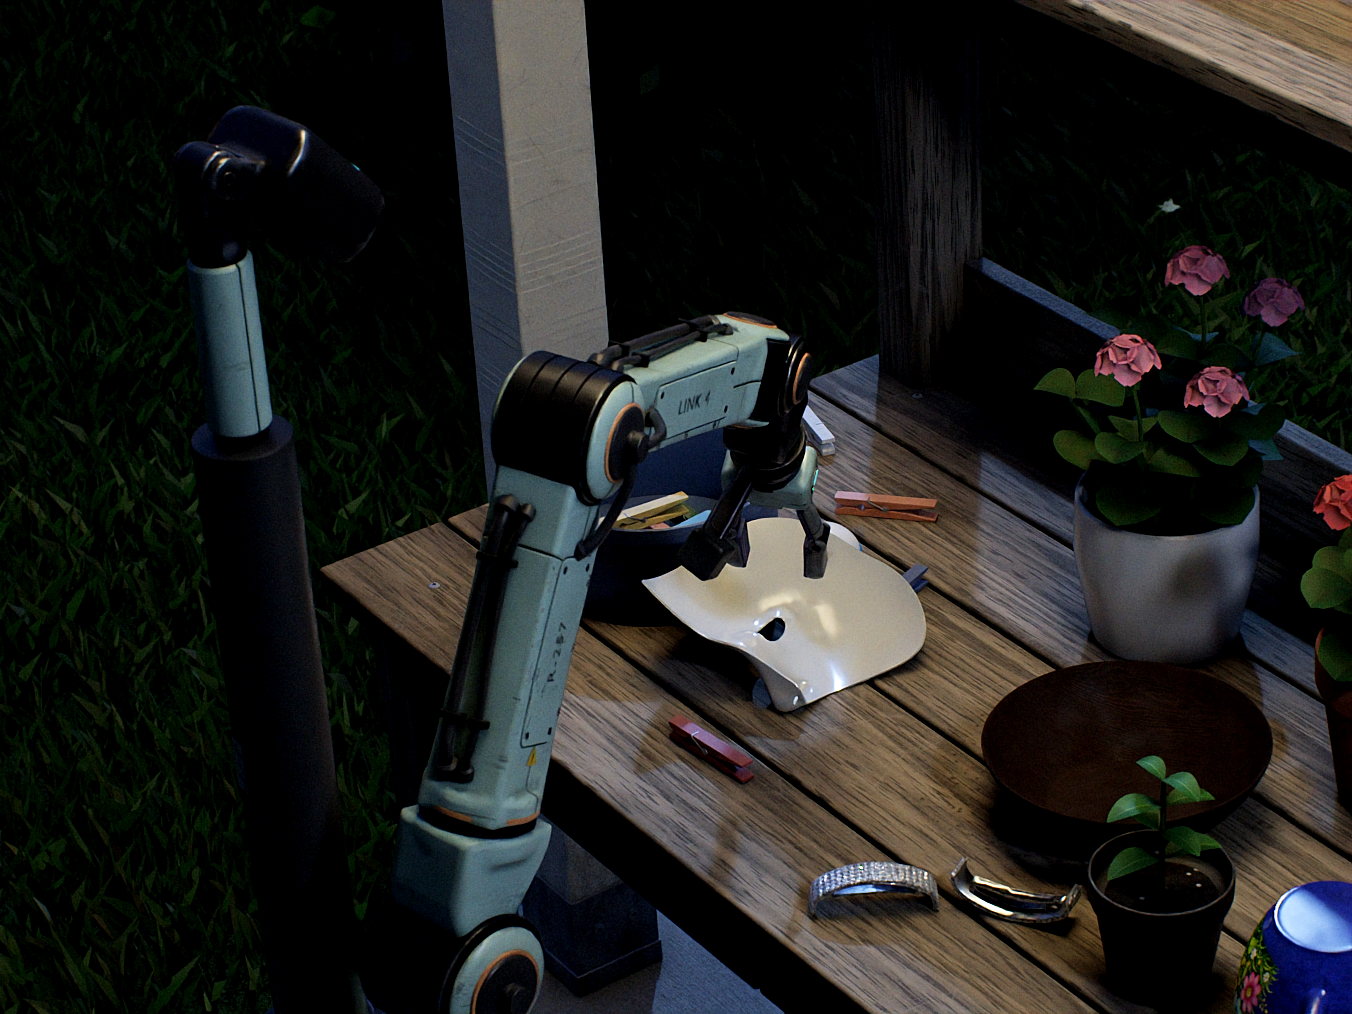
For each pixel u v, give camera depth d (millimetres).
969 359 2654
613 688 2308
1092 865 1984
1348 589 2025
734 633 2303
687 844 2151
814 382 2660
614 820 2196
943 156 2567
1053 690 2200
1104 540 2250
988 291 2603
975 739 2233
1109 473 2278
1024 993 2005
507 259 3027
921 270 2599
